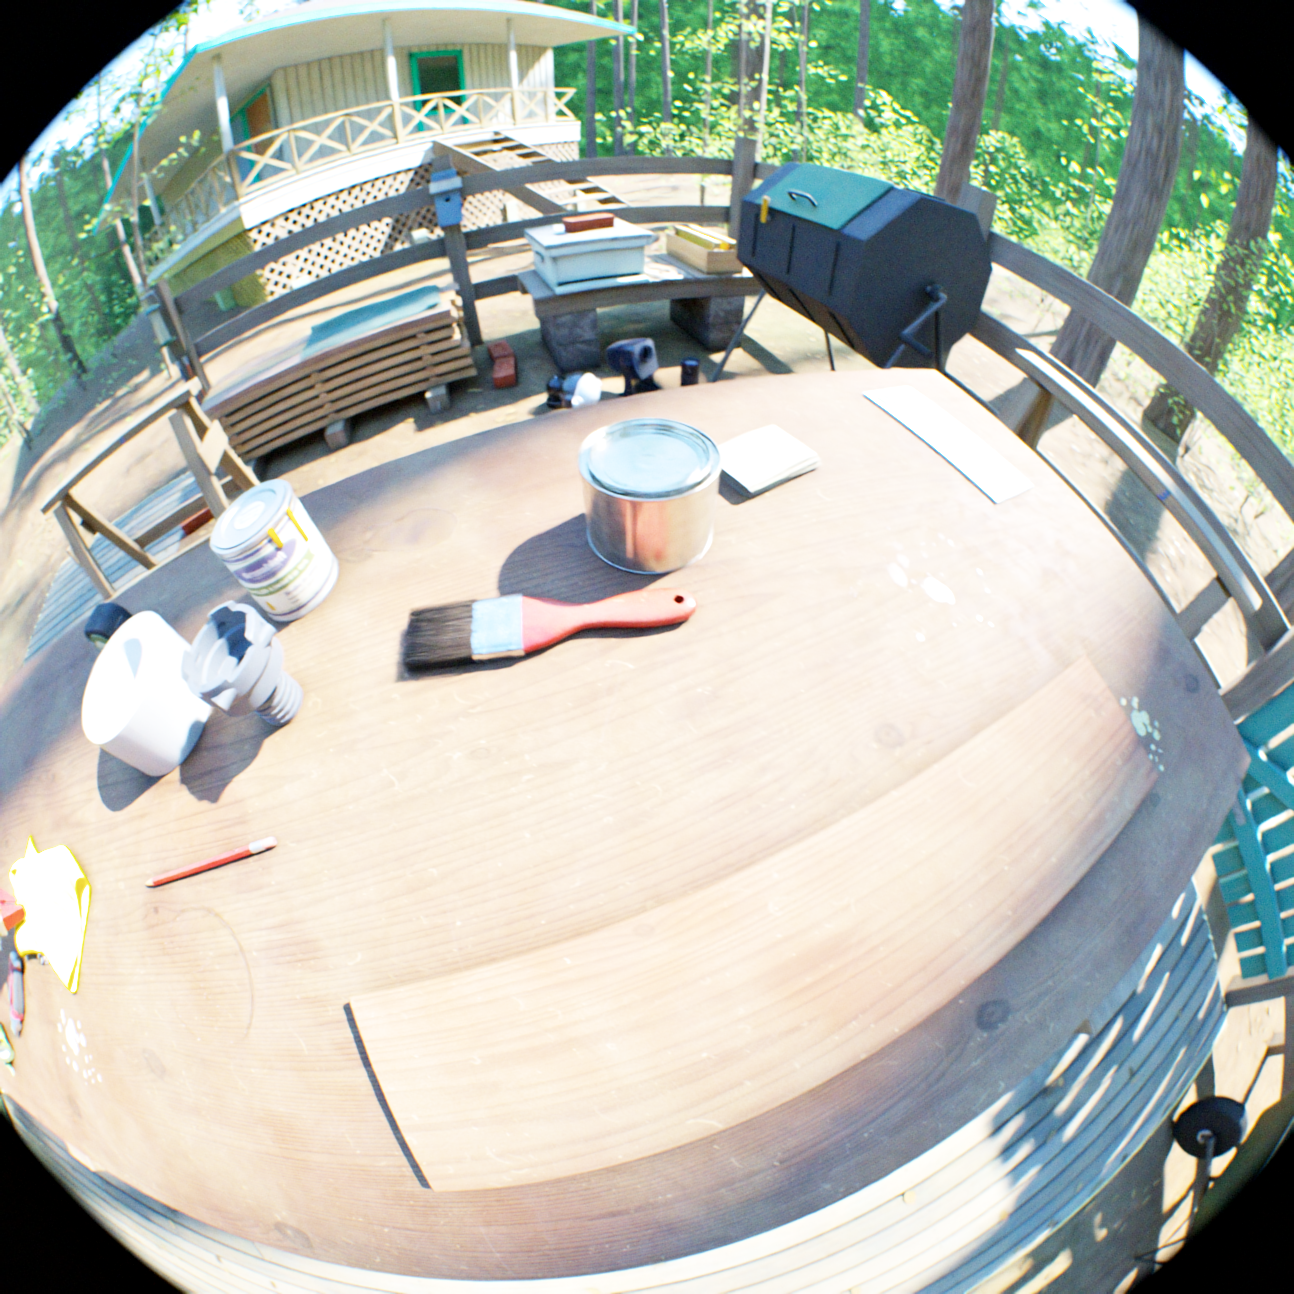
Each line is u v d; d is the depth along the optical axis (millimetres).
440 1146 159
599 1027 210
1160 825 261
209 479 1090
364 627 367
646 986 223
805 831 287
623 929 240
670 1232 142
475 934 250
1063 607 385
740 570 397
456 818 289
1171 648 360
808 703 334
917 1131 171
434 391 1866
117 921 202
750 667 349
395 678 342
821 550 411
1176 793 274
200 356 1576
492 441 498
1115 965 207
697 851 281
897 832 266
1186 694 328
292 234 1368
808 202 919
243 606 272
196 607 382
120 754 238
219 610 264
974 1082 184
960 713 328
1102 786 269
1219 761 282
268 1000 206
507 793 299
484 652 338
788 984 222
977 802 272
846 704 333
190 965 204
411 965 236
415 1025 202
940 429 531
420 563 403
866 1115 184
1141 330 703
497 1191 155
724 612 374
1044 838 254
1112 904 235
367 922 248
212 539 297
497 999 215
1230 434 565
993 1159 511
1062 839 252
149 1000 174
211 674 268
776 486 455
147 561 1326
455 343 1761
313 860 265
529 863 276
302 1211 106
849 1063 193
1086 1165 381
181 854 250
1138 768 274
